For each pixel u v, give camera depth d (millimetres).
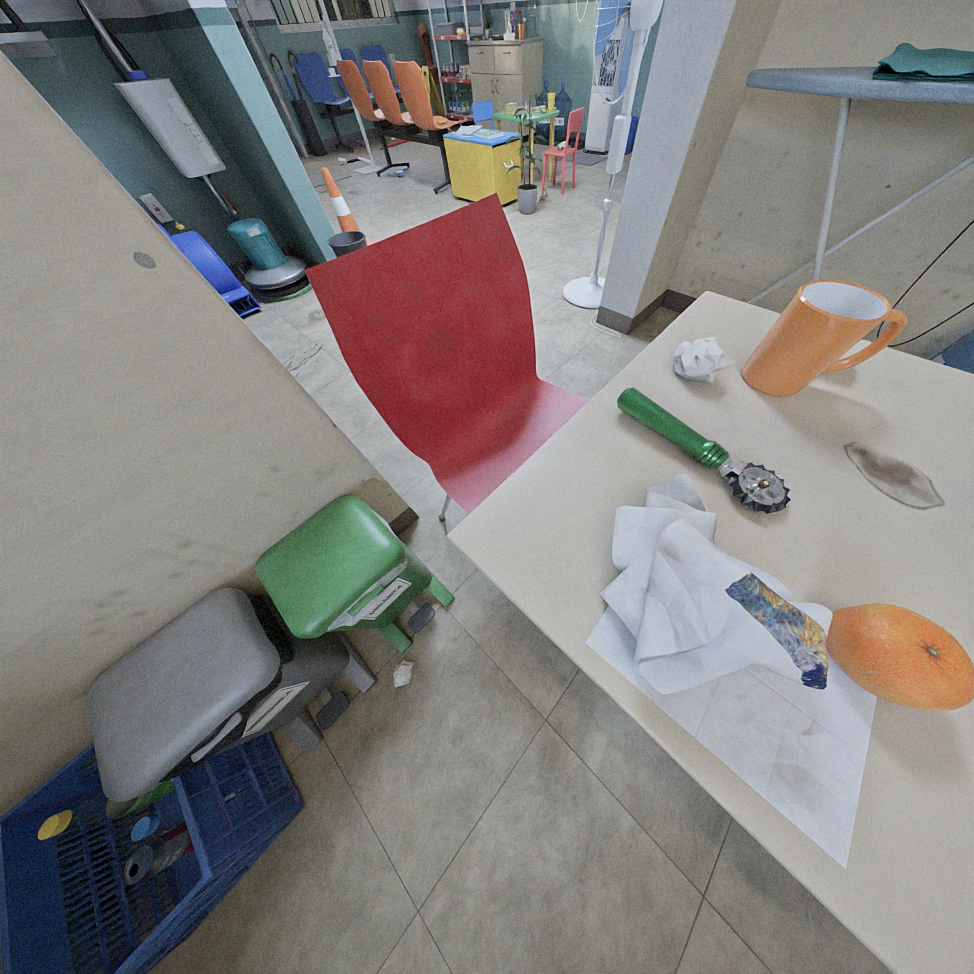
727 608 169
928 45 830
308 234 1841
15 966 449
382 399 500
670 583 179
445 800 694
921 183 971
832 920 583
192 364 404
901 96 725
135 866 582
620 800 683
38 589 419
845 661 186
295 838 671
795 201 1170
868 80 743
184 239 1637
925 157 938
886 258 1115
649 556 207
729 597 171
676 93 948
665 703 194
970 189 924
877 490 270
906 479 275
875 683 174
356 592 585
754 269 1384
